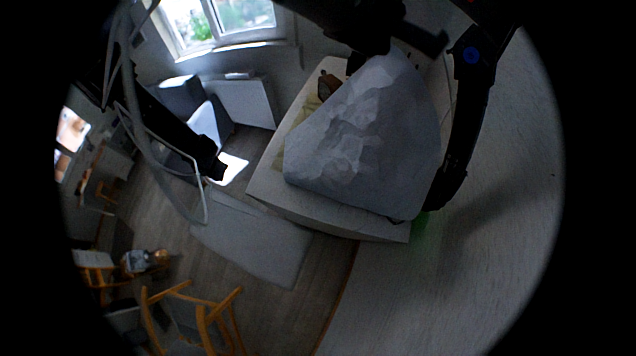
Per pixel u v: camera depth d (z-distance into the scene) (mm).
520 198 99
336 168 281
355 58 497
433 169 216
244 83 969
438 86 459
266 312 873
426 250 347
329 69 598
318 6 59
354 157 252
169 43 758
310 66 853
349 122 247
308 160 324
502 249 108
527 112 85
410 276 360
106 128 1005
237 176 1416
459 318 115
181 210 74
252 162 1478
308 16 72
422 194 256
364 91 205
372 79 186
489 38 51
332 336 615
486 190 193
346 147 261
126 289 666
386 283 475
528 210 77
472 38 70
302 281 1010
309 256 1102
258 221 1225
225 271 1021
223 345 476
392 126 189
